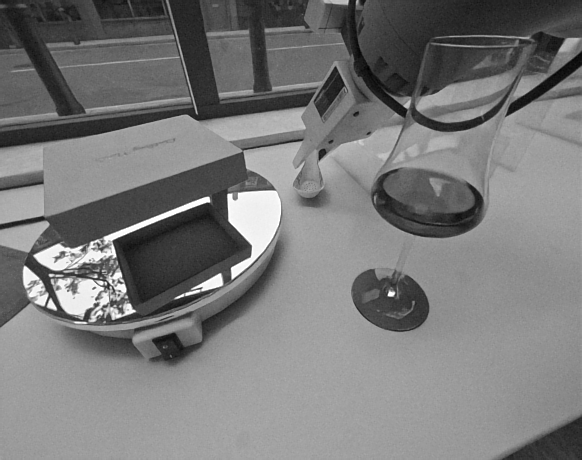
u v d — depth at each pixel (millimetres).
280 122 555
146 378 195
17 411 182
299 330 219
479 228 308
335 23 249
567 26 164
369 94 237
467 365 193
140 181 185
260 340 214
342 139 308
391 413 172
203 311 214
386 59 195
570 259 266
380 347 206
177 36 455
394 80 208
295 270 269
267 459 157
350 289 249
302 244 298
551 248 279
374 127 315
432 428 165
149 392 187
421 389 182
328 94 259
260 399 181
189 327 193
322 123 280
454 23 156
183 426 171
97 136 258
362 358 200
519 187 370
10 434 172
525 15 143
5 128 506
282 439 164
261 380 191
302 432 166
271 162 461
